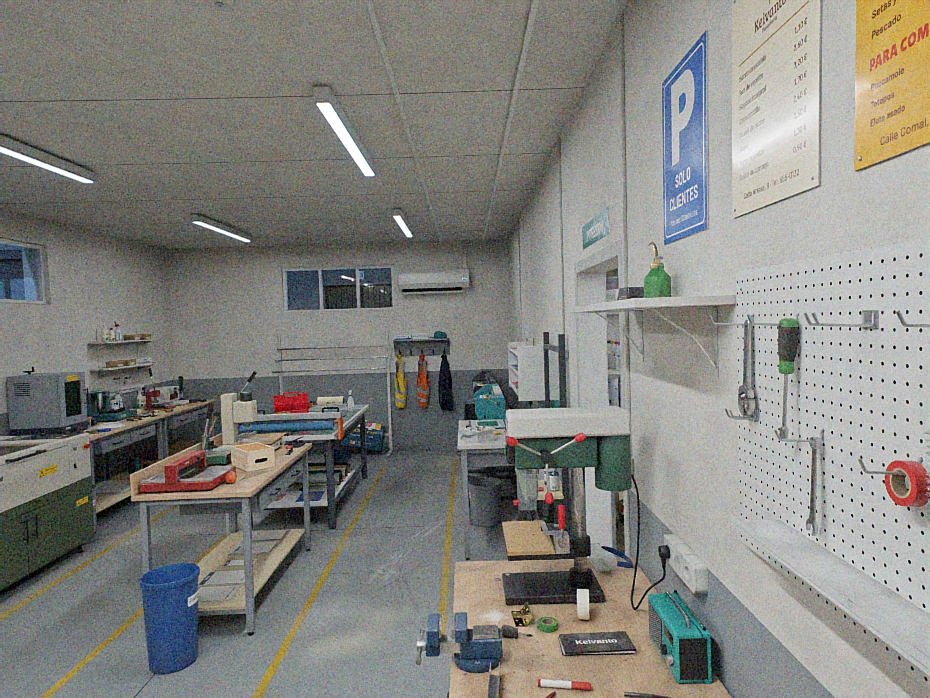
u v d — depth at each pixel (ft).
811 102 3.708
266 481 13.020
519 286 22.971
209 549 17.184
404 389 28.807
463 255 28.822
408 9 7.600
